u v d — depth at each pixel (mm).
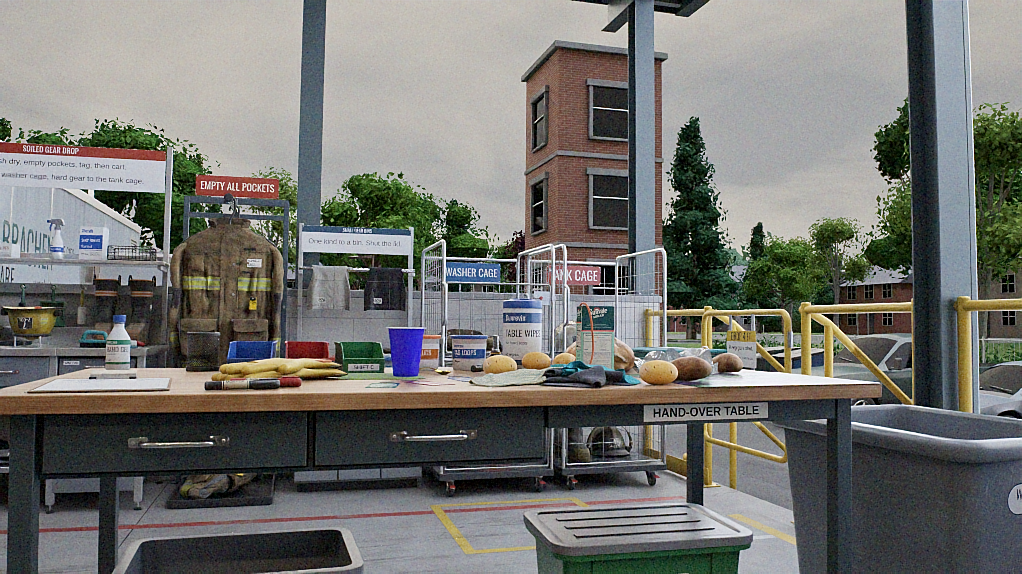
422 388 1546
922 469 1995
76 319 4693
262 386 1477
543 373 1692
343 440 1475
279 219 4982
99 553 1948
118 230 11287
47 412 1299
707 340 4858
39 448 1350
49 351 3919
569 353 2157
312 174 5149
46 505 4079
